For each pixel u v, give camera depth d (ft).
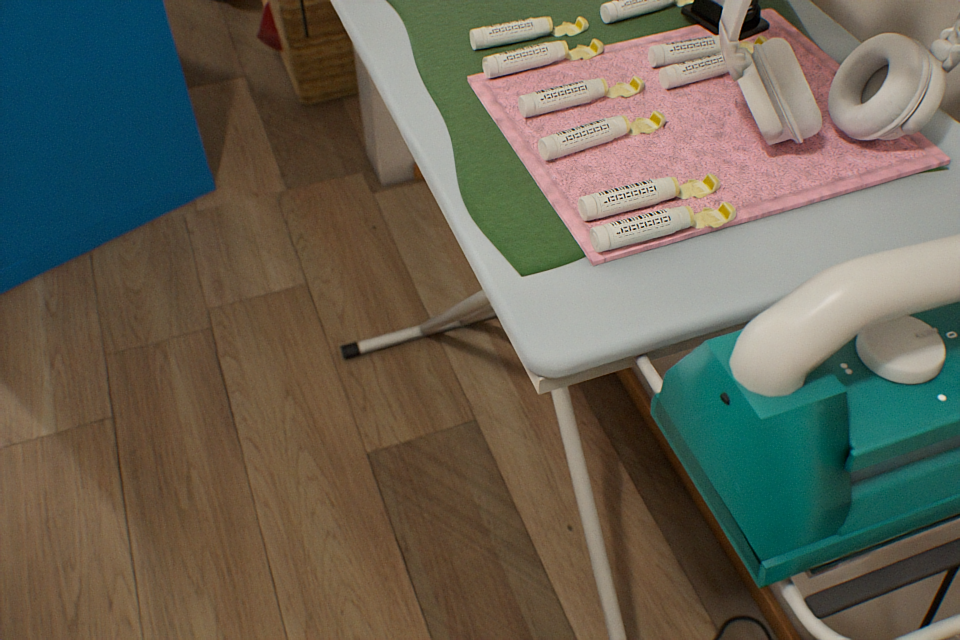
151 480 5.087
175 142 6.301
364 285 6.066
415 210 6.556
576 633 4.479
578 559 4.740
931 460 1.510
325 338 5.763
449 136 2.284
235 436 5.276
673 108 2.324
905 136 2.233
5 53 5.257
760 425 1.355
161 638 4.488
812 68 2.433
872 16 2.830
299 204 6.614
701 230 2.022
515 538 4.824
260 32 7.410
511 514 4.918
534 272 1.959
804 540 1.472
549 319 1.873
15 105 5.453
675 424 1.642
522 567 4.714
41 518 4.937
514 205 2.104
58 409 5.419
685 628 4.489
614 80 2.408
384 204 6.603
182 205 6.615
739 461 1.447
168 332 5.811
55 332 5.822
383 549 4.791
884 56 2.125
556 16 2.654
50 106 5.595
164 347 5.730
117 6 5.533
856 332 1.342
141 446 5.239
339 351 5.690
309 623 4.529
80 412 5.402
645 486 5.024
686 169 2.160
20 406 5.437
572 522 4.882
